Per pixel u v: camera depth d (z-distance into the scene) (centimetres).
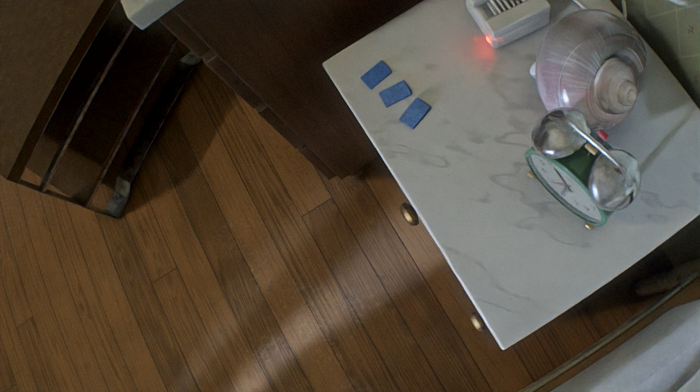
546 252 58.8
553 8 65.2
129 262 147.6
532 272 58.7
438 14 68.9
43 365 147.5
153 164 153.0
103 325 145.2
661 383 54.7
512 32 63.1
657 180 57.3
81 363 144.3
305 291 133.3
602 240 57.5
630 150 58.9
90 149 140.3
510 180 61.7
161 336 139.9
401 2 77.9
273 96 82.8
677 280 82.5
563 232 58.8
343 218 135.3
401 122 66.6
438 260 127.2
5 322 155.0
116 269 148.2
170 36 142.3
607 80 52.7
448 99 65.8
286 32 71.3
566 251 58.3
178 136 153.1
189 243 144.2
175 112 155.3
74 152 141.6
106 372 141.6
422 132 65.7
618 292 115.0
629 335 73.5
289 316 132.7
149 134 152.3
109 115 141.3
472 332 121.3
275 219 139.6
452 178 63.5
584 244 57.9
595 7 63.9
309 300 132.5
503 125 63.4
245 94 80.4
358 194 135.8
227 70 73.5
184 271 142.6
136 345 141.1
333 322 129.8
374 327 127.1
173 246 145.2
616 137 59.7
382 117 67.4
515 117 63.3
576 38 53.6
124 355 141.4
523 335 57.4
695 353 54.3
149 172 152.7
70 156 141.7
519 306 58.2
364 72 69.5
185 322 139.1
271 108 85.4
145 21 55.0
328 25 74.4
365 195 135.3
